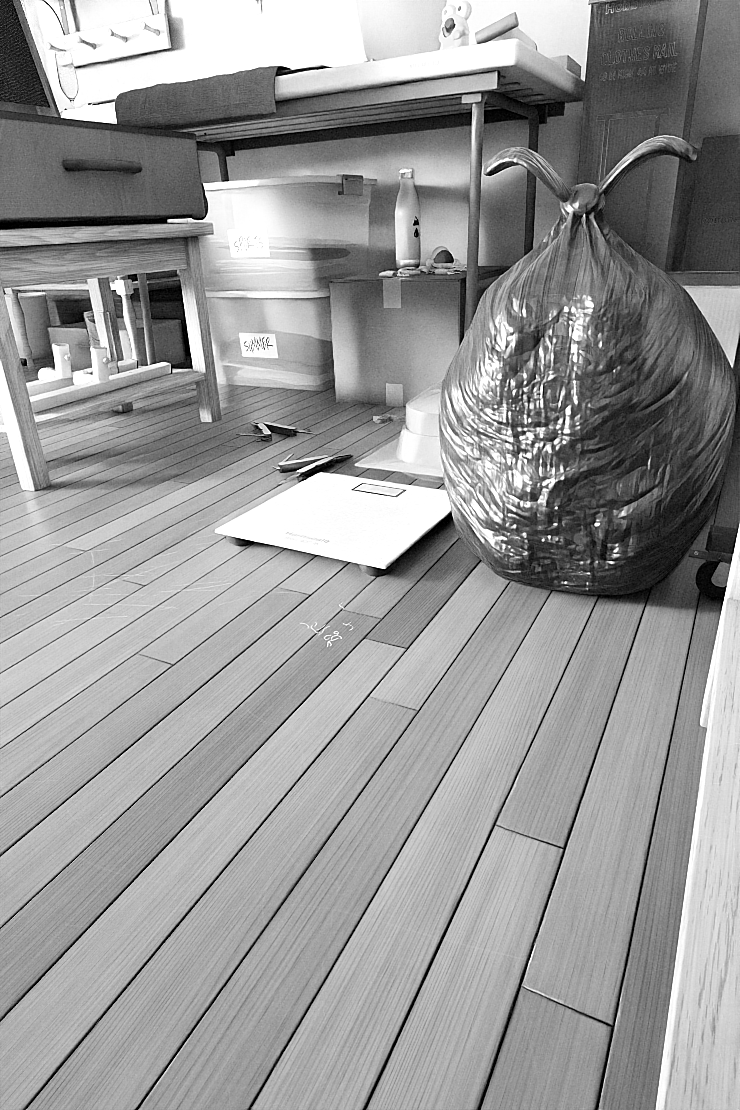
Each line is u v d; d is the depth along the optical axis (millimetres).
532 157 777
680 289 811
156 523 1184
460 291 1660
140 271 1508
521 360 777
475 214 1519
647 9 1532
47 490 1363
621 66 1594
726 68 1674
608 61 1601
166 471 1439
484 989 446
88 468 1480
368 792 605
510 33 1348
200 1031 430
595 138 1673
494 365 794
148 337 2067
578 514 800
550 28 1804
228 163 2374
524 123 1917
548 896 506
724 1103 263
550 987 446
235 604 918
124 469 1463
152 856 553
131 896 520
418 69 1388
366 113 1818
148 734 687
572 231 788
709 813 389
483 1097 392
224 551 1070
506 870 527
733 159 1697
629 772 613
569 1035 419
